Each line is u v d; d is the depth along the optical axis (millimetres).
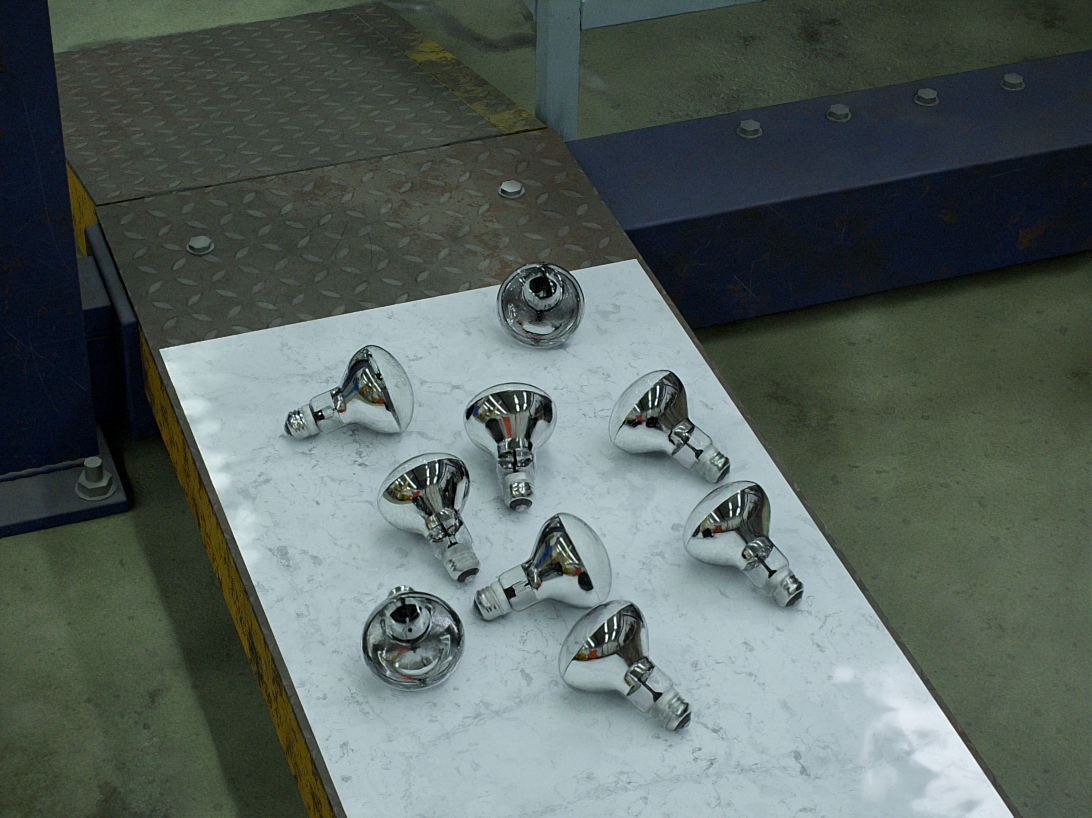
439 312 2357
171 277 2395
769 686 1976
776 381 2576
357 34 3025
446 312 2357
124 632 2269
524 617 2033
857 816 1870
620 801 1878
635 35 3122
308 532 2110
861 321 2660
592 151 2595
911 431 2516
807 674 1987
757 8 3180
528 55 3079
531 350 2313
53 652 2247
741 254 2555
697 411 2247
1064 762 2163
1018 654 2267
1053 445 2503
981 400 2557
